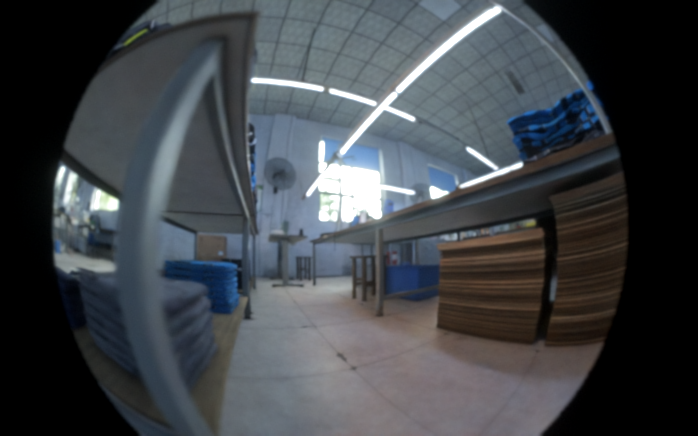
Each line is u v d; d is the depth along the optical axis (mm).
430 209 941
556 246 784
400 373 539
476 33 1398
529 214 1029
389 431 251
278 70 2967
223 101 262
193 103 146
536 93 1948
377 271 1373
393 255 4556
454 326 825
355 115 4709
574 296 235
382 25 1901
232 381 421
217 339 456
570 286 272
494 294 641
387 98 1372
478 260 761
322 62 2886
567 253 316
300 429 265
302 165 4613
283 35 2074
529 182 430
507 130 4014
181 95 113
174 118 116
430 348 698
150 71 113
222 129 314
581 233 249
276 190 4163
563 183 395
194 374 219
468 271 820
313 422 299
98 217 1724
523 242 538
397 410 333
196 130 346
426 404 331
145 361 67
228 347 424
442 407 294
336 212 4942
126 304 73
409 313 1308
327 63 2920
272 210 4085
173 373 92
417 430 231
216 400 185
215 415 143
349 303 1772
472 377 384
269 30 1882
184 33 87
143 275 92
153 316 95
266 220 4006
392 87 1249
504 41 1180
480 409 217
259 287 2519
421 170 6179
